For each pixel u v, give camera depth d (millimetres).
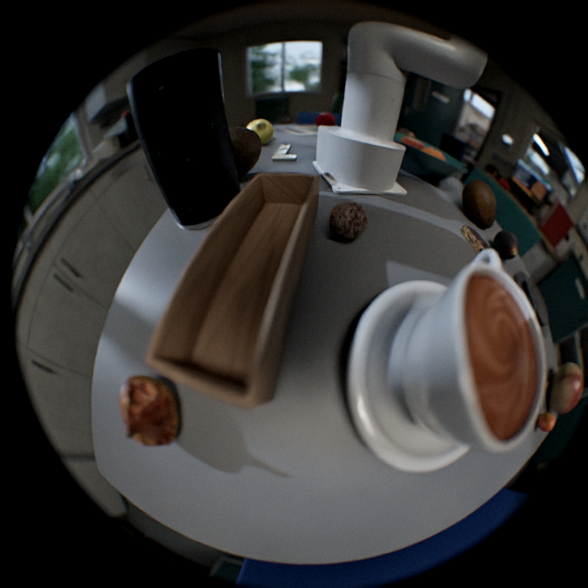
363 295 140
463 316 56
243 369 103
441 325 57
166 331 78
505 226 314
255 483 69
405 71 908
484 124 1959
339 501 63
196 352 106
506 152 716
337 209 148
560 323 366
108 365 90
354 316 131
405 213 207
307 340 121
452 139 779
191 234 173
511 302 61
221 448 79
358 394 86
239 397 62
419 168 266
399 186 241
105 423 59
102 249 561
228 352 108
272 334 78
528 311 53
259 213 180
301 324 127
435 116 1402
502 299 61
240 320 120
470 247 188
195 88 54
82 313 425
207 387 63
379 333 113
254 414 94
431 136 1761
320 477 74
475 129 2152
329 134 179
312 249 163
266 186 171
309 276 147
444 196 265
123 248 749
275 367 93
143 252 161
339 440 88
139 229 873
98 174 341
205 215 167
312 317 130
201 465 69
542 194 425
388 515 51
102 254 568
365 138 166
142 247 166
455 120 1321
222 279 135
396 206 214
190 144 97
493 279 67
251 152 189
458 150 760
